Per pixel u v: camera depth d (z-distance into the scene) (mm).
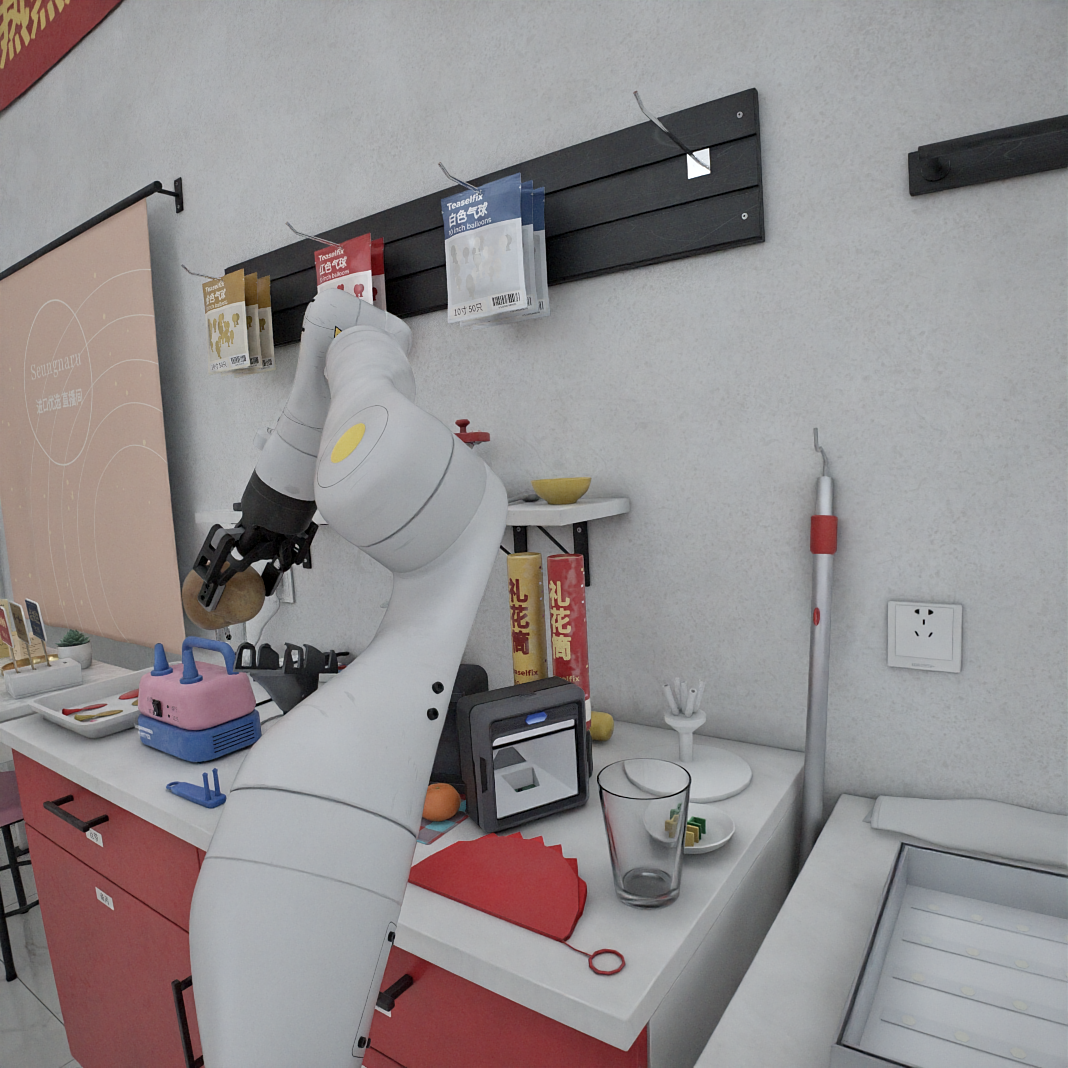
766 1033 566
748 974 637
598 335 1103
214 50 1561
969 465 841
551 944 624
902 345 867
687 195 975
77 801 1133
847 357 905
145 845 1006
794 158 909
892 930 664
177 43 1640
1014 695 840
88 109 1912
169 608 1801
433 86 1224
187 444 1792
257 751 324
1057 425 785
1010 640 837
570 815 857
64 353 1985
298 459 705
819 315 918
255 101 1498
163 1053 1082
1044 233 768
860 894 741
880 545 909
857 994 551
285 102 1444
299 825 294
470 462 429
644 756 990
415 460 395
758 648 1018
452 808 850
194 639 1169
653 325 1050
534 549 1219
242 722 1106
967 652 865
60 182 2048
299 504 729
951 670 871
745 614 1023
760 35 911
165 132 1704
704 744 1043
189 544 1841
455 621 398
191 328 1725
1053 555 802
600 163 1042
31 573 2339
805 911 721
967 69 787
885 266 866
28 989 1664
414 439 397
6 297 2188
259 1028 253
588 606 1172
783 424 961
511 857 743
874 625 925
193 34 1600
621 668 1150
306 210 1443
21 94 2153
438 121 1227
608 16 1027
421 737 345
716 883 700
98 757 1102
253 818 298
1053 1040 519
